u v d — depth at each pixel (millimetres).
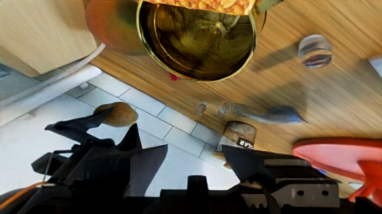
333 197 62
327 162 431
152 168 108
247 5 75
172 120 456
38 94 287
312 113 279
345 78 192
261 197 63
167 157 398
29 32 237
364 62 166
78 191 70
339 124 275
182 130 454
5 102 308
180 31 209
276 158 78
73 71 398
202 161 437
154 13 140
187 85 383
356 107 225
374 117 228
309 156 448
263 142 525
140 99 444
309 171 71
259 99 309
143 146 385
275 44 190
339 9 136
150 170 105
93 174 78
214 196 51
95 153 183
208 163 442
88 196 69
